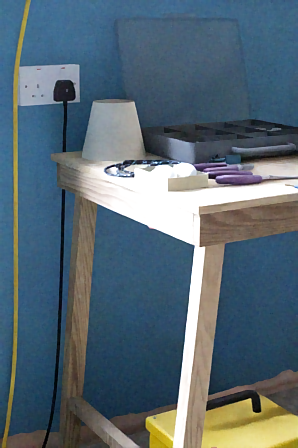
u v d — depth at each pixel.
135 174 1.583
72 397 1.966
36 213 1.977
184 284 2.240
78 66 1.915
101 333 2.139
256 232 1.470
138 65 2.032
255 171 1.678
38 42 1.889
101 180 1.701
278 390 2.504
